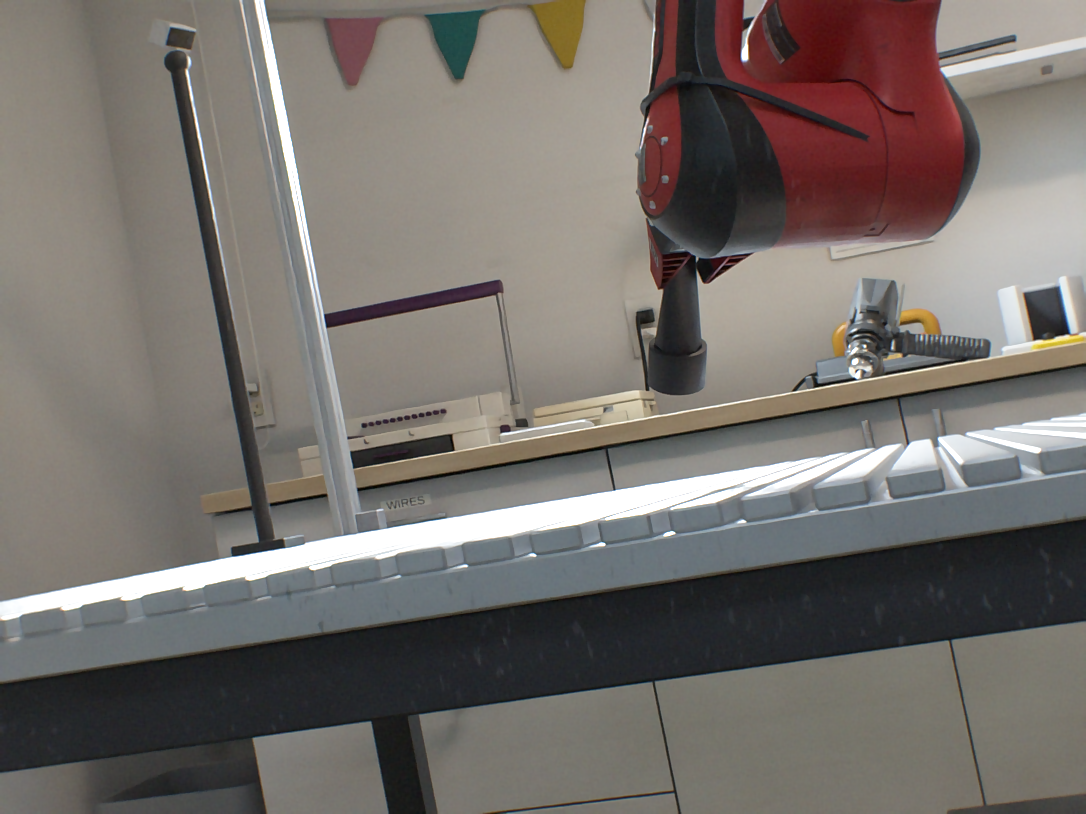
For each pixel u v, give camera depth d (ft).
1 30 9.938
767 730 7.568
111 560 9.891
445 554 2.560
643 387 10.085
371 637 2.612
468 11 10.334
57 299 9.916
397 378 10.463
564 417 9.098
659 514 2.579
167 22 5.989
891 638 2.442
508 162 10.306
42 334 9.672
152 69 10.894
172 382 10.832
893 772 7.431
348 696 2.619
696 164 2.848
